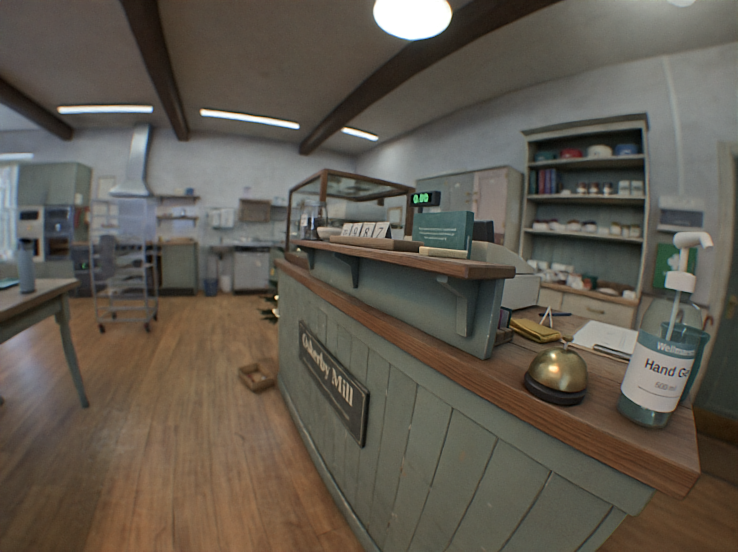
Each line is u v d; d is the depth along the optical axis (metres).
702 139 0.856
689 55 0.736
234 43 1.711
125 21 1.023
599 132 1.478
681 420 0.154
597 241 1.666
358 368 0.685
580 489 0.200
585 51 1.293
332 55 2.042
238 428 1.231
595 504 0.178
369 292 0.637
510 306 0.649
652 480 0.121
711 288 0.926
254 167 4.403
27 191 1.898
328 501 0.870
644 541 0.430
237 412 1.365
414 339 0.442
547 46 1.418
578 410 0.218
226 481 0.865
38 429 0.629
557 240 1.980
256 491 0.855
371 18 1.513
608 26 0.945
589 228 1.592
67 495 0.449
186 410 1.262
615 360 0.336
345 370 0.735
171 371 1.625
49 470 0.490
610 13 0.835
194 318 2.811
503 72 1.964
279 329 1.623
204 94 2.569
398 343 0.482
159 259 3.400
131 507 0.560
